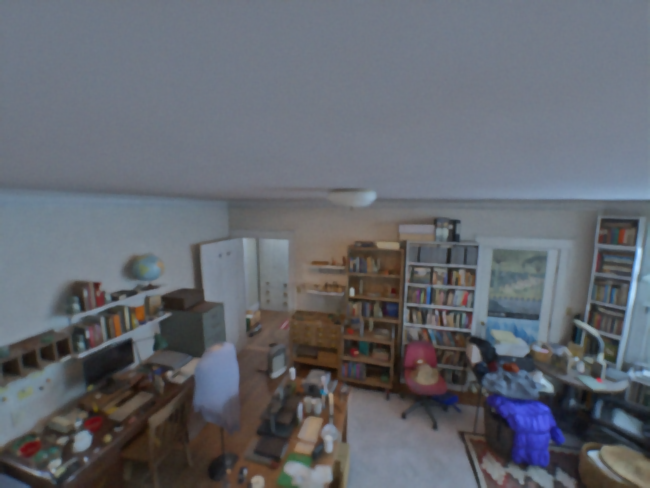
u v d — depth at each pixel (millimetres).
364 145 542
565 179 1077
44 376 2145
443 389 3093
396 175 1018
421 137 477
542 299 3572
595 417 2700
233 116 373
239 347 4648
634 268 2889
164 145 546
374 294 3922
